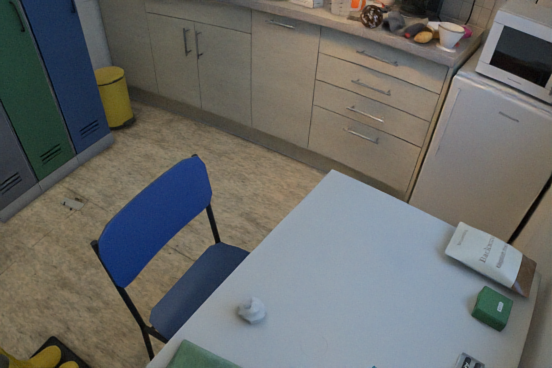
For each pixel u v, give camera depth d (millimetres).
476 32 1606
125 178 2191
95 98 2071
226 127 2465
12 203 1951
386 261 960
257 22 1718
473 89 1398
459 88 1399
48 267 1811
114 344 1611
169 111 2618
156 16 1974
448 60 1371
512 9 1230
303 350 815
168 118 2564
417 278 937
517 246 1655
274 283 903
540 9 1293
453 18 1682
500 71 1360
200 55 2023
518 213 1673
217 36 1893
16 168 1865
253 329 835
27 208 2034
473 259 925
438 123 1598
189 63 2131
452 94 1464
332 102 1859
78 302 1712
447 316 882
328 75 1756
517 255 930
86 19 2102
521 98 1361
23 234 1924
